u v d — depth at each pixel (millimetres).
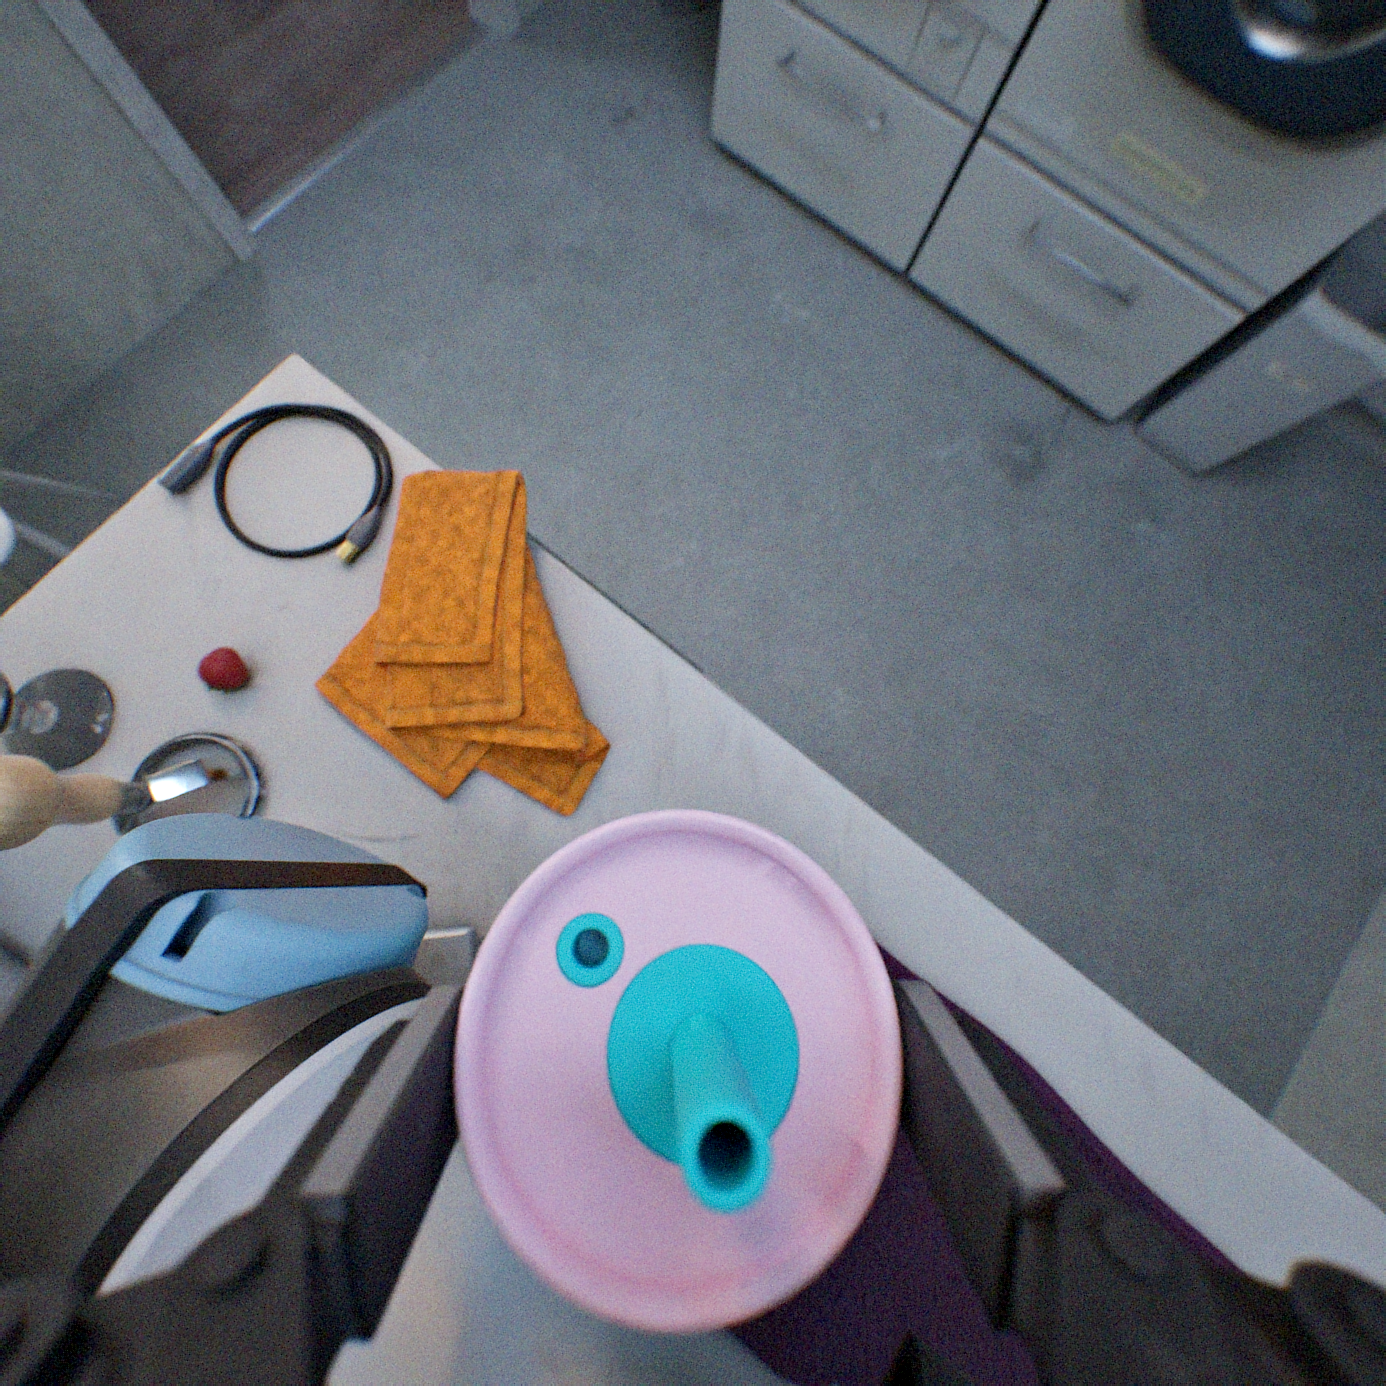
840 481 1378
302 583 349
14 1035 118
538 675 315
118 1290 55
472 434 1344
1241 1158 323
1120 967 1216
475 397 1361
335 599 349
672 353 1413
